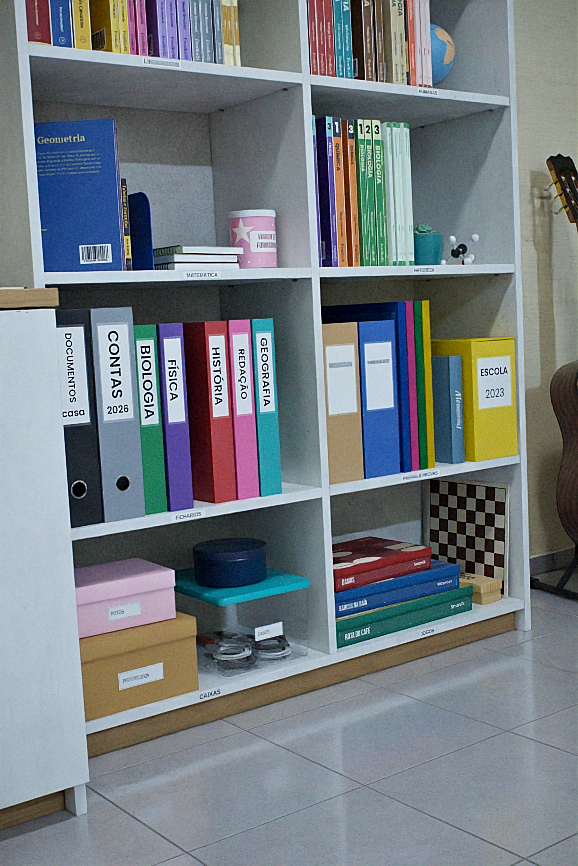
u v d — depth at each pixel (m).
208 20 1.892
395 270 2.143
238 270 1.926
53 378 1.535
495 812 1.563
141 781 1.732
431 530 2.613
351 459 2.121
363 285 2.498
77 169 1.778
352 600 2.167
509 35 2.290
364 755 1.791
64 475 1.553
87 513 1.793
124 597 1.865
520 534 2.407
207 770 1.762
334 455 2.095
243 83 1.960
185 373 1.884
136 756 1.833
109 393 1.800
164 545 2.226
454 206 2.461
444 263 2.338
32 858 1.495
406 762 1.754
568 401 2.643
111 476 1.811
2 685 1.515
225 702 1.993
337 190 2.074
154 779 1.737
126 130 2.123
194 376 1.954
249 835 1.532
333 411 2.087
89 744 1.834
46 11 1.709
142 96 2.027
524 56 2.798
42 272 1.706
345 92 2.086
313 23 2.012
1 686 1.514
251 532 2.266
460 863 1.424
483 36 2.342
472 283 2.442
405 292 2.575
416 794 1.635
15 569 1.517
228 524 2.316
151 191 2.163
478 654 2.283
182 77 1.887
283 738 1.881
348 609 2.163
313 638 2.135
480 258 2.416
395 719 1.942
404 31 2.152
